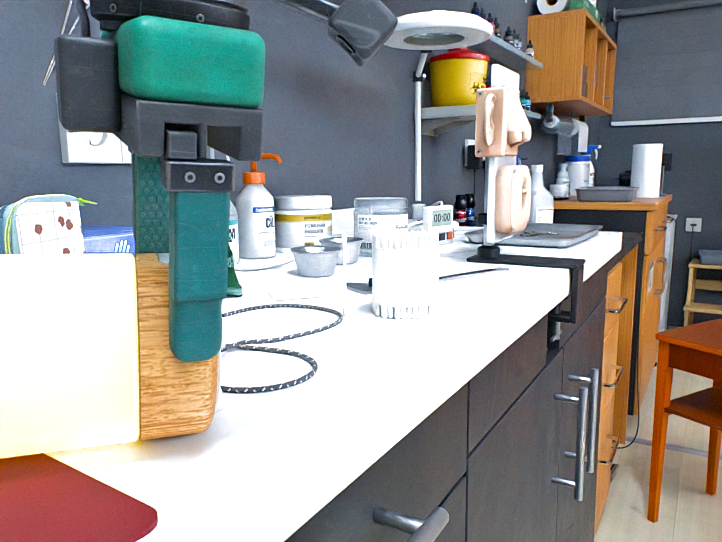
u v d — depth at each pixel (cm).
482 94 78.4
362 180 134.5
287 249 96.0
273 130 106.3
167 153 22.3
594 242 107.2
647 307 236.6
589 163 286.1
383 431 35.6
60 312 24.9
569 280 80.5
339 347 44.9
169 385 26.2
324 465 30.1
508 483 69.0
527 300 62.3
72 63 23.5
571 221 237.4
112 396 25.4
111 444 29.4
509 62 219.5
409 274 52.0
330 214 98.3
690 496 194.6
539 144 265.2
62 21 71.6
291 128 110.7
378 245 53.2
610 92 295.3
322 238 87.3
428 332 48.9
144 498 24.5
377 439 35.0
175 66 21.5
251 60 22.6
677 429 243.7
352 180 130.7
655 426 176.3
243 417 32.4
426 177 164.2
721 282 363.2
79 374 24.7
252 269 79.5
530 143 252.4
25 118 68.6
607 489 176.7
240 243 90.3
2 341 23.8
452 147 178.7
